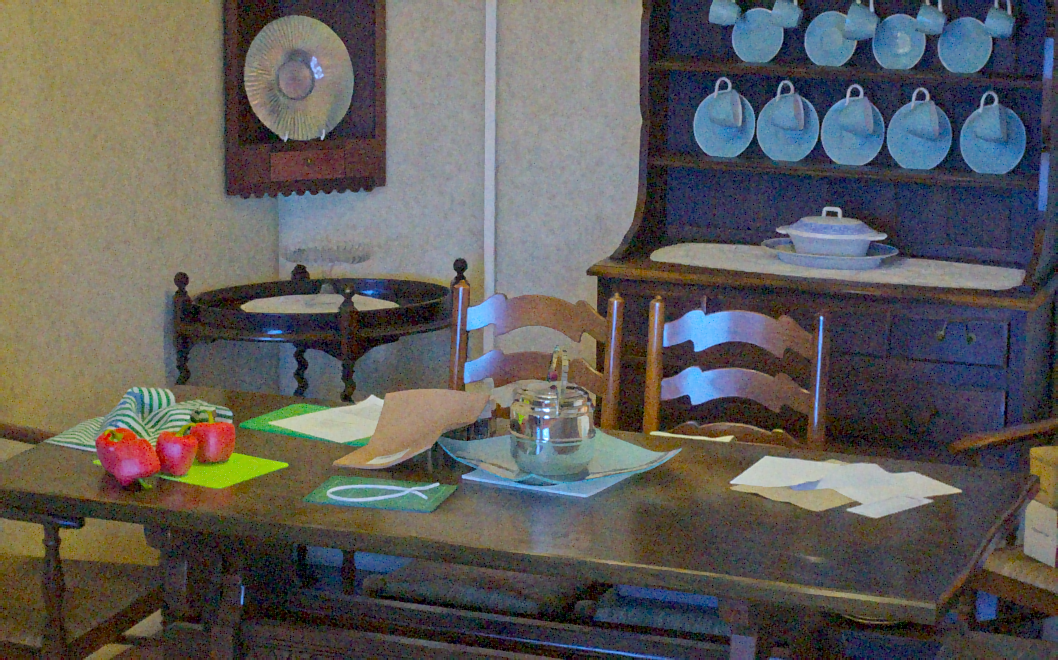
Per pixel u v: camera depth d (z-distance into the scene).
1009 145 6.216
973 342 5.899
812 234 6.153
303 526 4.528
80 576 5.343
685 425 5.451
